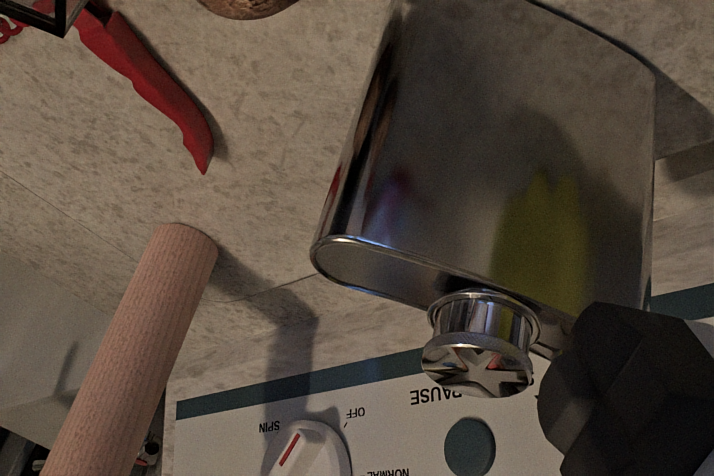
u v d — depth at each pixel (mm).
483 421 355
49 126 364
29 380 942
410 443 381
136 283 386
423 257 189
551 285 195
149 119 343
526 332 189
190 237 400
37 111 357
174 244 396
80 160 380
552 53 239
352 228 190
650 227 223
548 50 239
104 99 339
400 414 390
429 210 197
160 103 313
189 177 370
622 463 79
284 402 452
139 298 378
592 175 220
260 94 314
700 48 251
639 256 214
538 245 200
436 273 192
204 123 331
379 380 405
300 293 445
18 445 1194
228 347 514
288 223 382
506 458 342
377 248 189
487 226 198
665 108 273
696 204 315
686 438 77
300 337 462
